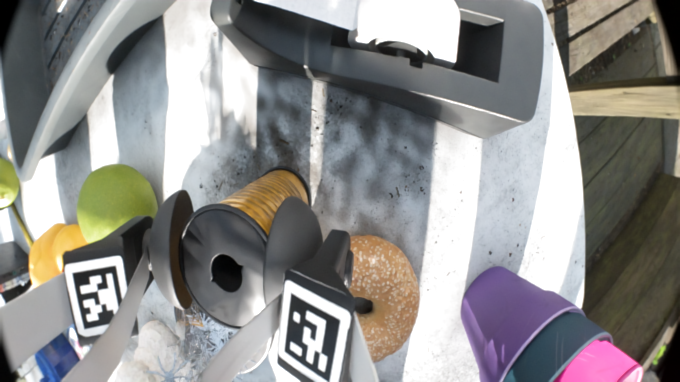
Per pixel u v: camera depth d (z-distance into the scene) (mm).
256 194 90
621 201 897
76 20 121
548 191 151
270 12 89
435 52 89
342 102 142
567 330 78
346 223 158
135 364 137
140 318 182
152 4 110
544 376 72
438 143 146
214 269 76
